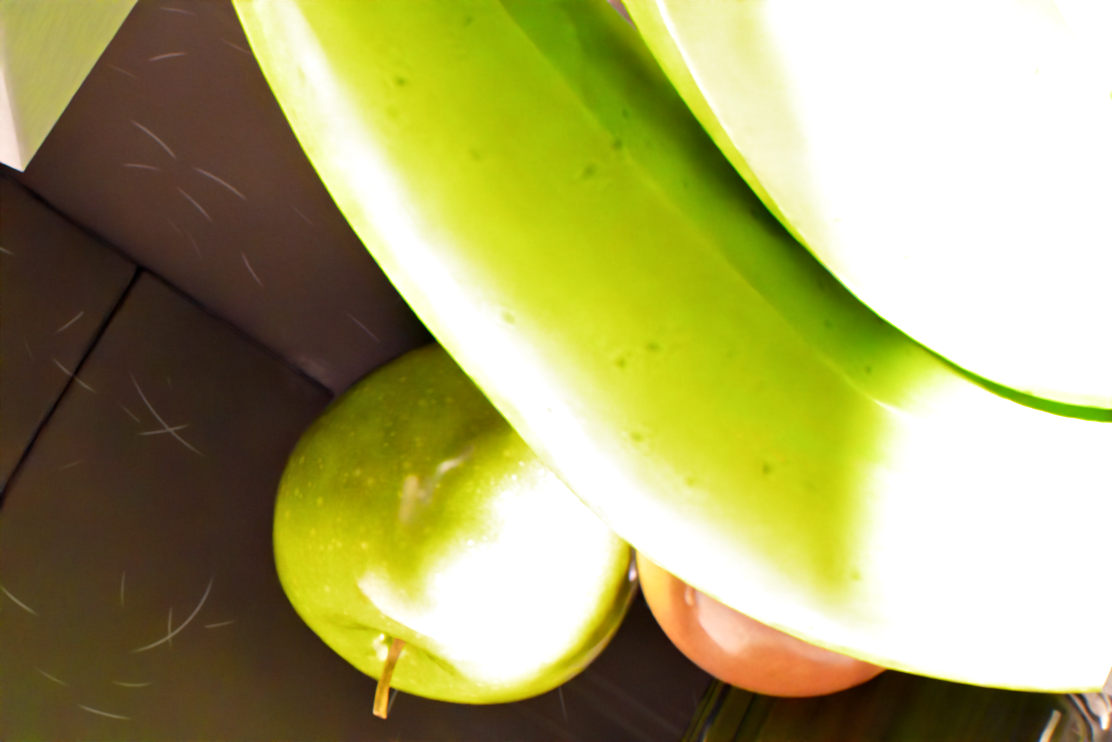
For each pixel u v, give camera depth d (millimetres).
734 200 307
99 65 539
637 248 300
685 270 302
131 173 573
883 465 313
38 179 599
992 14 275
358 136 298
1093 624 319
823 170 285
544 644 520
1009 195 283
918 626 322
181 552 597
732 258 304
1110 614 318
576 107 295
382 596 518
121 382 602
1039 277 291
